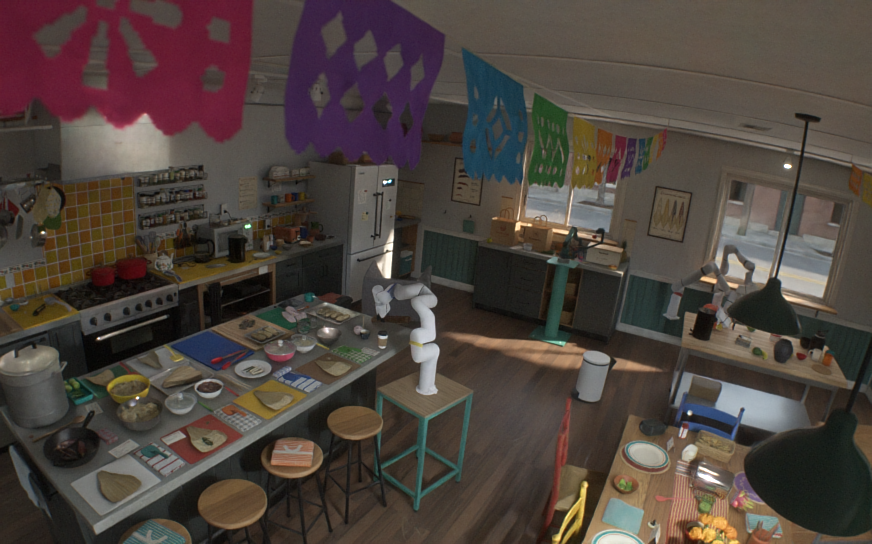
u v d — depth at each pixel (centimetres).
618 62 145.9
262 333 311.3
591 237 622.7
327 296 522.3
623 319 632.4
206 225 473.6
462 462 330.7
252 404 240.9
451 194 713.4
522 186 662.1
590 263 588.2
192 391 244.6
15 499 244.2
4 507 234.7
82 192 359.9
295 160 581.8
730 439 282.2
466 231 712.0
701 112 258.0
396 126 61.0
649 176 578.0
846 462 78.8
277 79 370.4
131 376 234.1
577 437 399.4
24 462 182.4
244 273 464.7
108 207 385.3
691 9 75.3
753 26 75.3
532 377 497.3
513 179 89.8
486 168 81.6
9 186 281.0
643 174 581.1
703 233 560.5
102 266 371.6
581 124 130.1
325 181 591.6
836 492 76.0
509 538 287.4
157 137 353.7
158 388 238.2
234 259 462.6
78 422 199.7
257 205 545.7
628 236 606.7
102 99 29.9
